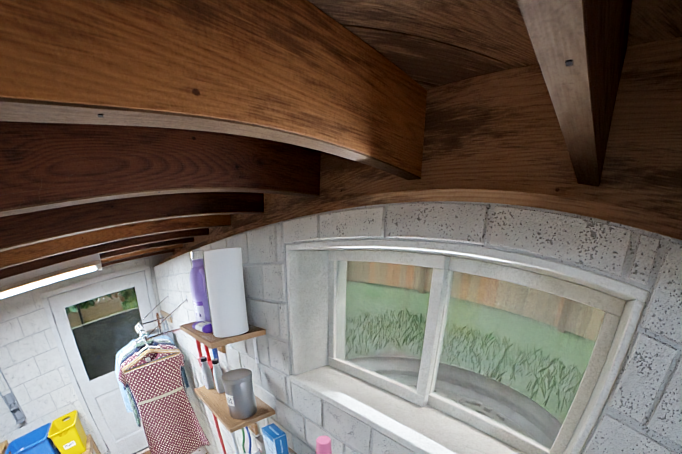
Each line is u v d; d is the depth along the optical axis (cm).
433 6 14.9
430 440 62.2
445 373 123.1
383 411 71.4
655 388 24.0
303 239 57.3
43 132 19.1
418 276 411.2
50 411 183.9
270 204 88.5
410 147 42.2
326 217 49.7
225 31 13.4
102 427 236.5
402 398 77.7
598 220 20.8
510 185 38.1
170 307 192.9
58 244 62.6
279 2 13.4
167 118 17.5
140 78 12.5
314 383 83.2
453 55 23.3
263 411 105.4
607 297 34.1
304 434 97.3
